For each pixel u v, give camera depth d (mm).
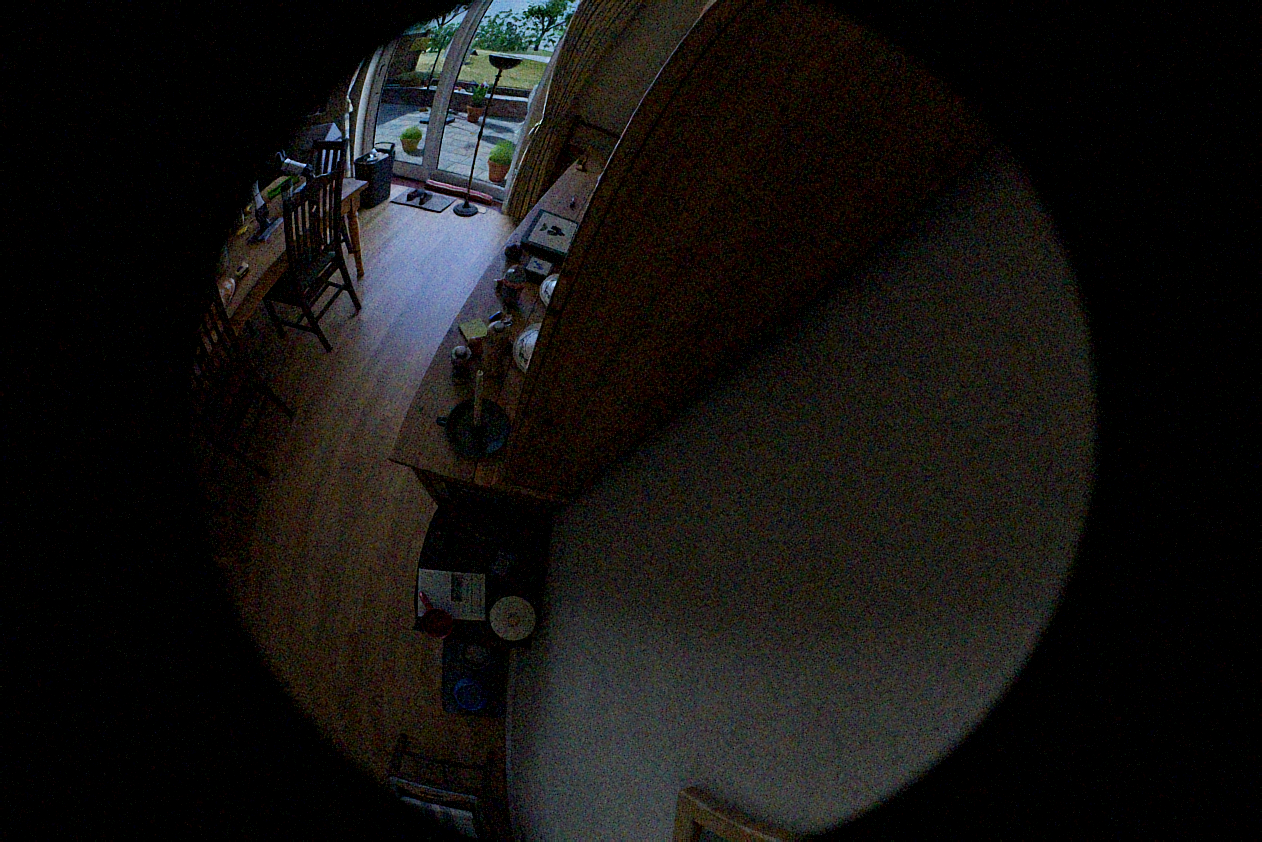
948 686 69
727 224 177
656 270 213
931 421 138
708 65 91
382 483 1247
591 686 411
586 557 605
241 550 579
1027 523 70
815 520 197
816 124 109
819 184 142
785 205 159
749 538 248
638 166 147
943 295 138
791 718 140
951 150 85
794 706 144
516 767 721
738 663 204
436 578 733
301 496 958
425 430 666
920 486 135
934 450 133
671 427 437
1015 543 73
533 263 1033
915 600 114
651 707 269
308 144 891
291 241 642
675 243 193
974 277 115
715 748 175
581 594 572
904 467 148
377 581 1035
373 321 1527
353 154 1557
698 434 370
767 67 86
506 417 770
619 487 549
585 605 536
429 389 711
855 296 208
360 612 915
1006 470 89
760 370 298
